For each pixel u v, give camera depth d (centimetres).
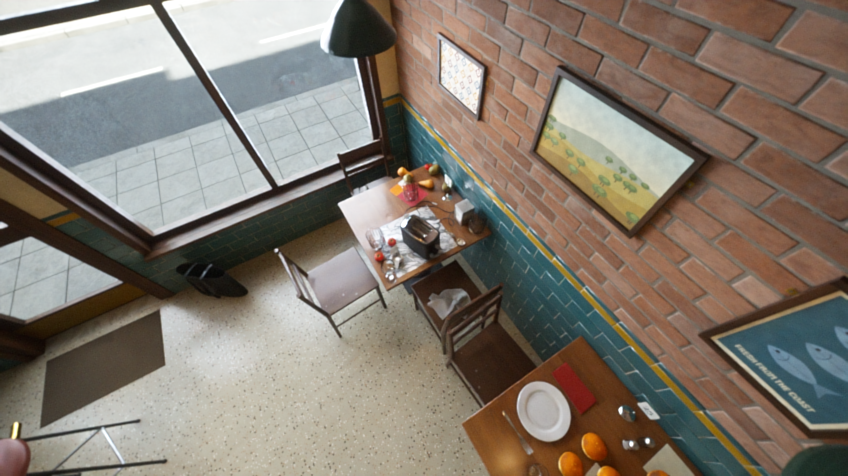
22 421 214.8
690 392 120.3
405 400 217.7
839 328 71.5
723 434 114.9
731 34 66.3
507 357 189.2
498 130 151.7
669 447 139.0
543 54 109.6
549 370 158.0
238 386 224.8
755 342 89.2
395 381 224.7
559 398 149.2
